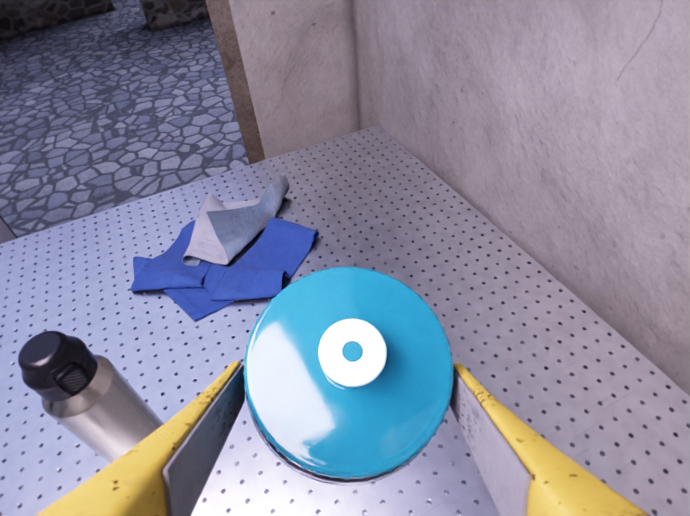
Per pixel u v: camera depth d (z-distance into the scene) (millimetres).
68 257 890
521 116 924
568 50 762
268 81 1444
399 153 1062
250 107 1878
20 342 743
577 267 937
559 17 754
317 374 135
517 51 868
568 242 936
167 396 649
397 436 131
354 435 130
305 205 947
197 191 1018
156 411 633
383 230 870
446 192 940
